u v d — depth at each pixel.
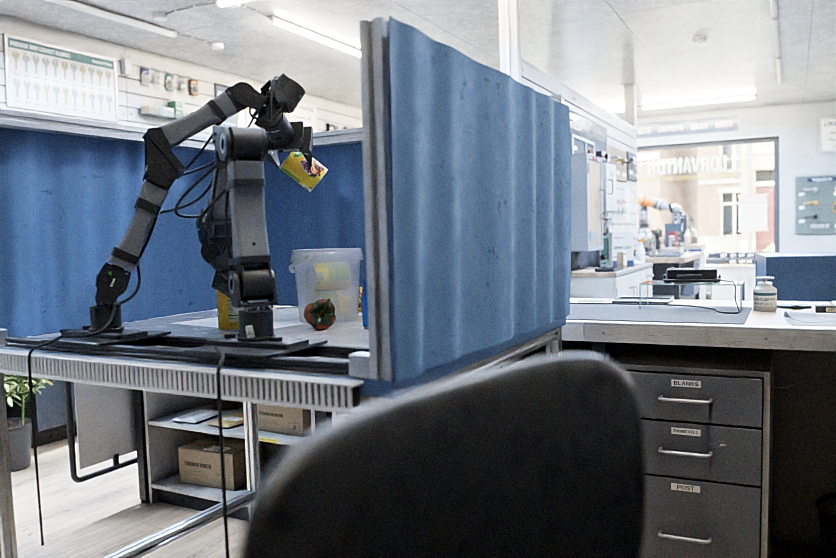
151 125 5.128
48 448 3.781
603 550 0.588
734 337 1.825
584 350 2.664
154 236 2.136
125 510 2.874
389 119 1.104
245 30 4.647
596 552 0.581
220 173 1.432
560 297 1.830
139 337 1.509
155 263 2.140
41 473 3.362
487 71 1.410
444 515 0.451
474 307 1.369
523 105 1.596
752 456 1.839
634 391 0.624
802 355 2.320
